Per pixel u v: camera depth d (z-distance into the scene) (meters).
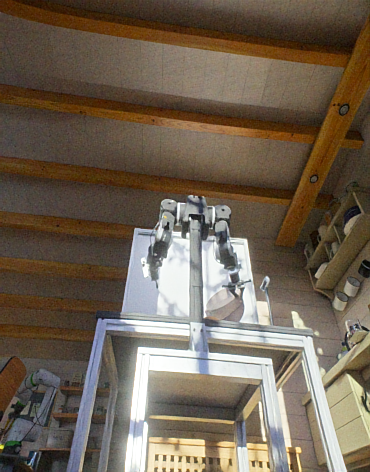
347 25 2.113
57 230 3.151
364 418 1.716
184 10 2.066
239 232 3.304
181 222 1.447
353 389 1.798
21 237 3.372
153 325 1.243
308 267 3.029
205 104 2.557
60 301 3.877
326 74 2.351
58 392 4.428
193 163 2.851
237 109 2.578
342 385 1.892
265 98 2.512
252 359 0.874
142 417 0.757
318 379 1.188
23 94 2.439
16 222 3.106
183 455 1.624
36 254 3.508
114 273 3.545
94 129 2.688
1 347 4.516
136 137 2.721
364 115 2.600
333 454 1.046
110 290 3.837
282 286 2.994
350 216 2.338
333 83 2.401
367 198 2.340
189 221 1.421
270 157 2.818
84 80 2.465
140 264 2.220
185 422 2.197
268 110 2.583
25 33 2.234
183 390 1.036
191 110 2.585
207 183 2.936
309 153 2.795
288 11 2.050
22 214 3.177
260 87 2.443
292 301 2.904
